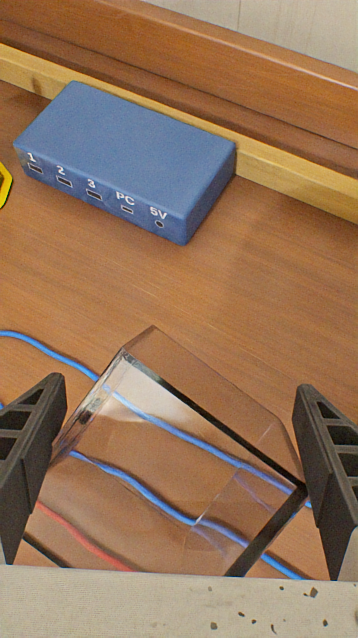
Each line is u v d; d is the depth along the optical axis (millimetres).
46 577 94
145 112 409
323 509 140
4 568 95
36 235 405
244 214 411
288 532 305
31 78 461
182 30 429
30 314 373
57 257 395
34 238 403
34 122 406
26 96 477
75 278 386
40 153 391
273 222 407
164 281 384
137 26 449
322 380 348
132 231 405
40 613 87
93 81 441
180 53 450
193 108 466
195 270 388
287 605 90
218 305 374
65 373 352
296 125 452
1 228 408
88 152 390
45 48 508
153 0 473
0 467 129
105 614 88
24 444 138
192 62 452
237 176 429
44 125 404
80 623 86
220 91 464
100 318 371
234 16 445
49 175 408
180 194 371
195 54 443
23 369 354
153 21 436
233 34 422
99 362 355
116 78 486
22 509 138
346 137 435
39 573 94
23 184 428
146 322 369
